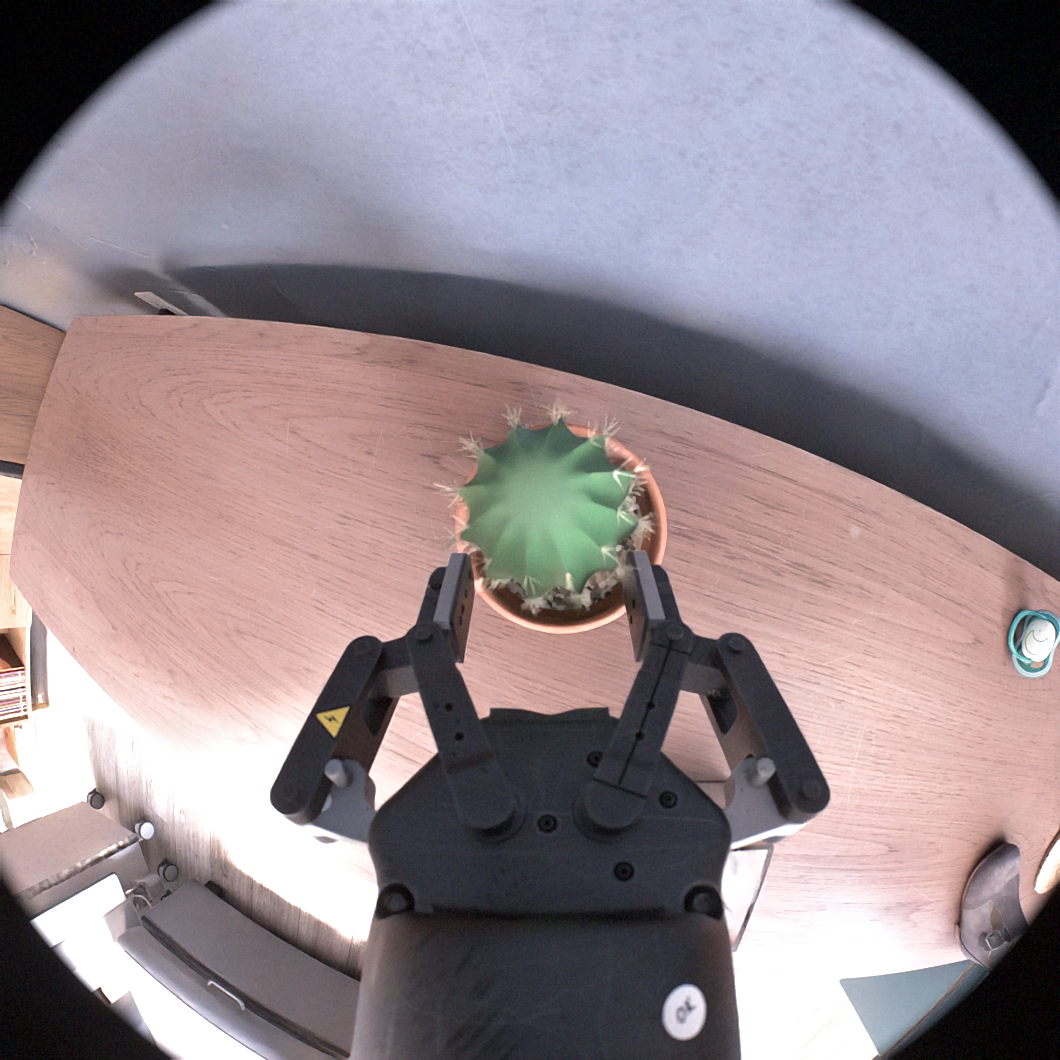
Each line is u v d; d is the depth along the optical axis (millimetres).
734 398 450
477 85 157
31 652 1148
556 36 118
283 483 283
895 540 229
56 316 761
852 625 231
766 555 241
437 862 76
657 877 71
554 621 181
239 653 282
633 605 148
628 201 227
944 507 447
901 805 215
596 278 326
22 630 997
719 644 120
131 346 324
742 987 746
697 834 78
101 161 189
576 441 107
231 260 411
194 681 288
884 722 223
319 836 91
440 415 270
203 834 968
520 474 97
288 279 451
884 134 103
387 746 264
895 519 229
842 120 109
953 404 260
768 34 84
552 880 73
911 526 227
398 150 219
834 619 233
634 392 256
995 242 113
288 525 280
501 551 105
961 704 213
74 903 526
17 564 348
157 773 1000
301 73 145
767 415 456
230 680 282
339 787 95
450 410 269
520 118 178
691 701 242
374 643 125
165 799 994
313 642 274
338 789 94
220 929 782
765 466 243
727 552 244
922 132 89
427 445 270
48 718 1118
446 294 424
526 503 96
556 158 205
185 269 443
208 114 168
